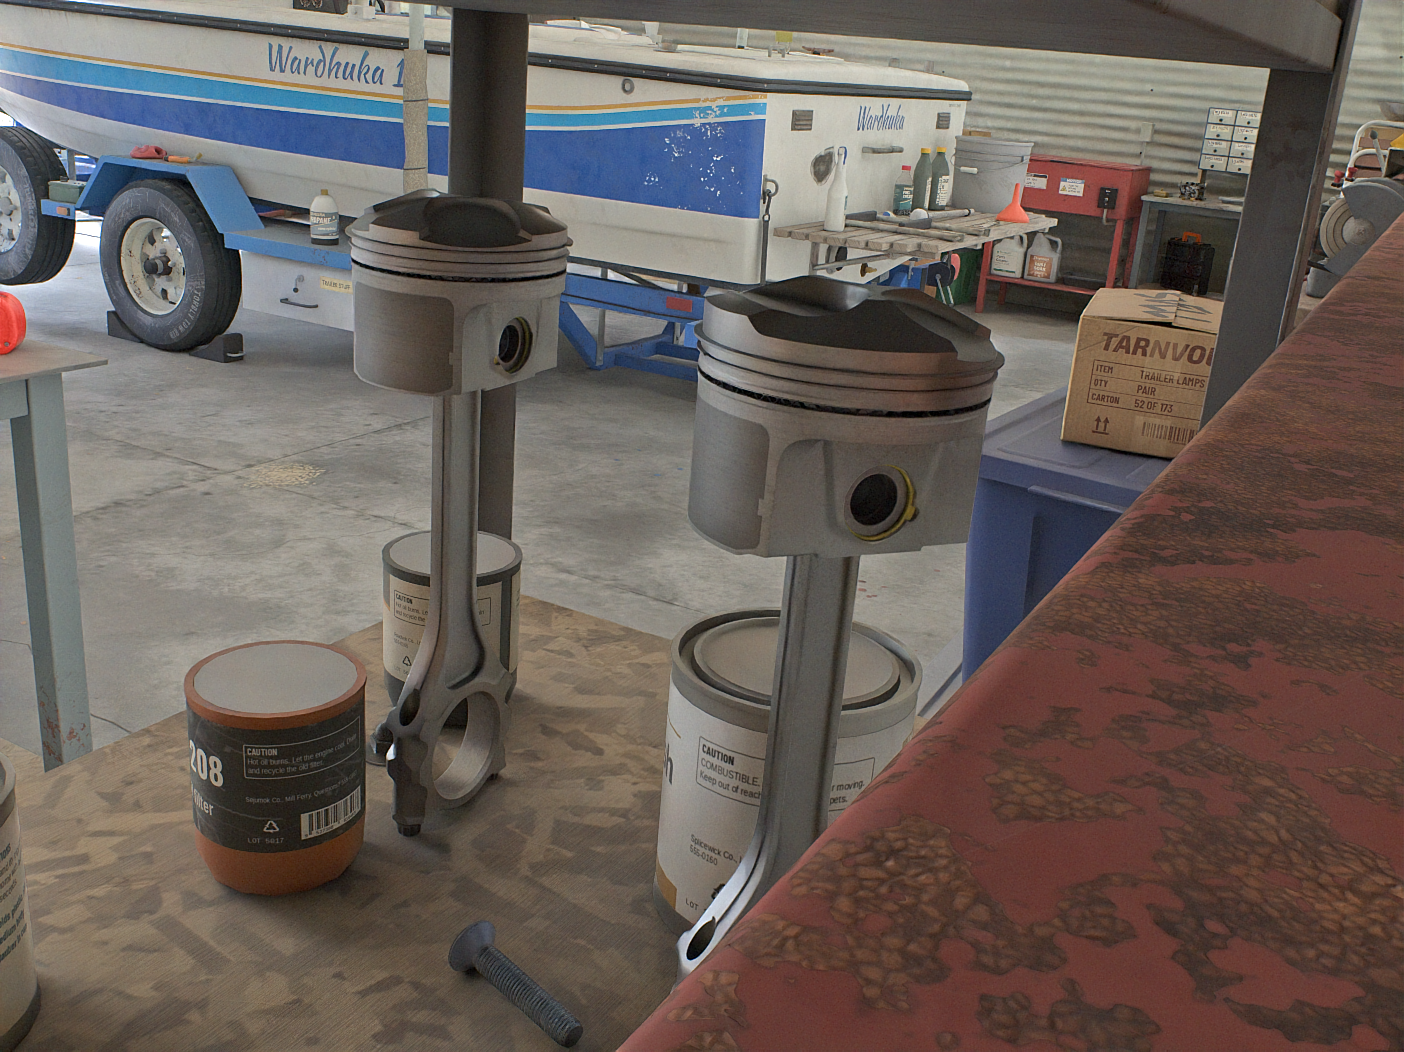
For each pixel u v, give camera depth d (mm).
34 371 1651
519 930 589
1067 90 7662
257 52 4831
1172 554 211
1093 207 7221
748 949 110
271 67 4818
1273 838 132
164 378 4933
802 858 127
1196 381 1796
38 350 1752
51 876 598
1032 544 1815
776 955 108
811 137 4364
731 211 4157
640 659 862
